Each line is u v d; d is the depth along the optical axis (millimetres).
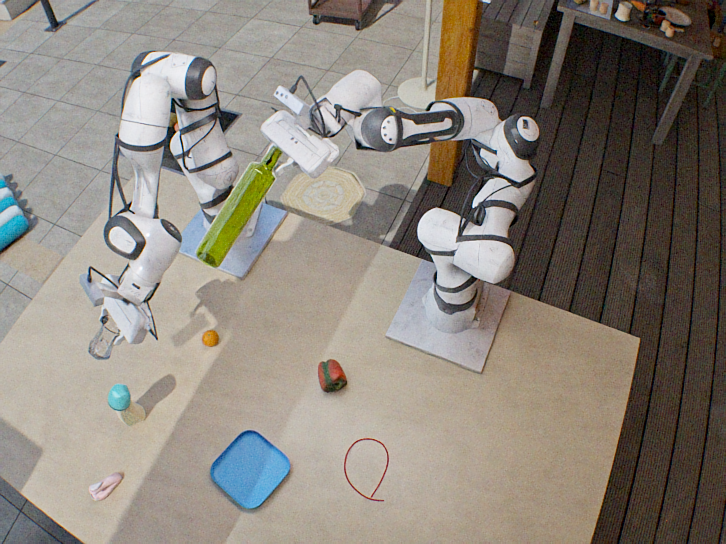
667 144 3126
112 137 3209
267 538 1252
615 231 2735
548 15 3140
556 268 2608
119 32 3959
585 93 3389
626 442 2109
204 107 1320
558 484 1316
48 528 1900
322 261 1718
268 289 1662
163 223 1184
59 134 3260
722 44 3072
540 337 1558
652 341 2371
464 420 1423
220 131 1420
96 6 4277
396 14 3930
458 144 2669
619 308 2474
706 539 1846
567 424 1407
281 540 1250
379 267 1703
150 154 1142
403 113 1186
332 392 1474
